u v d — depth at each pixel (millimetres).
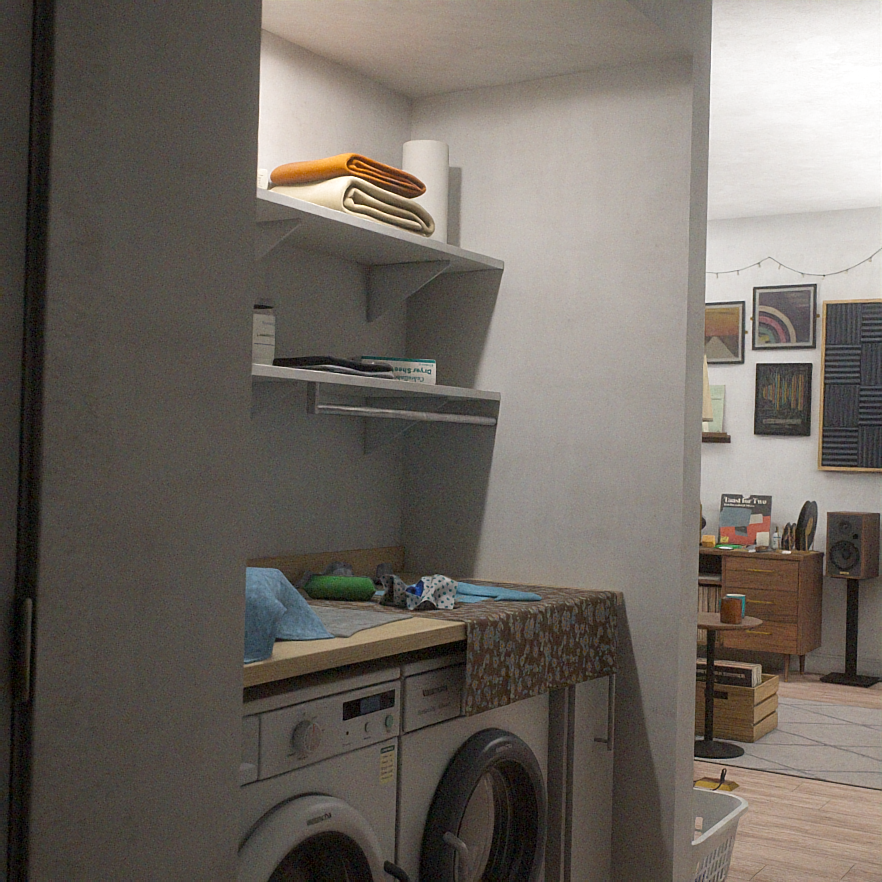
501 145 3199
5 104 1274
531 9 2657
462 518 3236
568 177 3094
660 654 2935
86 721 1356
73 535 1336
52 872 1319
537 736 2729
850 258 7238
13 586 1293
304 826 1951
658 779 2930
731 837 3437
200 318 1521
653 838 2934
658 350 2955
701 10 2965
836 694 6619
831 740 5487
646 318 2973
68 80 1319
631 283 2996
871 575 6962
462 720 2453
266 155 2842
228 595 1573
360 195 2712
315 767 2051
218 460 1553
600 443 3030
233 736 1586
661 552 2939
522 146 3166
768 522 7347
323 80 3018
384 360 2934
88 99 1343
